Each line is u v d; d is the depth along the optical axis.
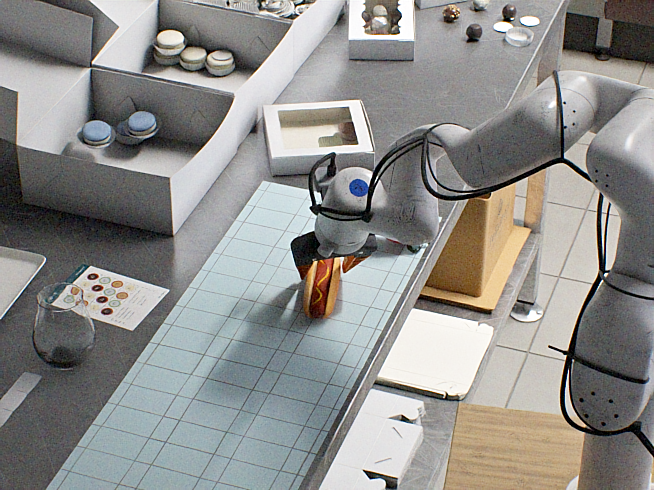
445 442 3.194
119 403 2.271
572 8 4.771
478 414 2.502
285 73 2.937
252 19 2.946
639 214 2.004
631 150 1.984
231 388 2.299
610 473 2.256
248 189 2.696
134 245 2.567
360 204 2.232
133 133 2.750
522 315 3.891
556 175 4.384
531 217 3.737
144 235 2.589
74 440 2.212
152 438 2.216
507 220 3.661
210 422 2.243
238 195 2.681
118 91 2.794
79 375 2.319
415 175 2.261
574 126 2.077
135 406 2.266
